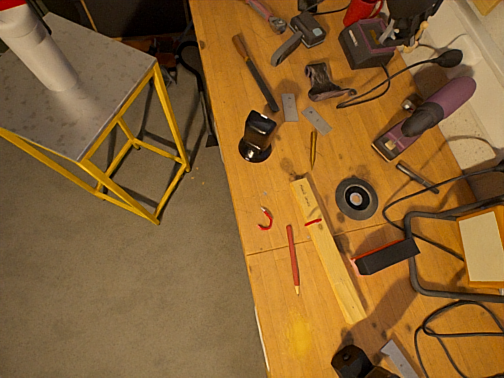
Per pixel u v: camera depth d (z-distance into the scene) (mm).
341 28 907
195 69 1900
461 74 667
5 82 713
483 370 585
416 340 587
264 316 577
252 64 792
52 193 1502
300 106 778
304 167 711
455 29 667
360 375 496
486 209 535
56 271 1370
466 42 628
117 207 1512
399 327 598
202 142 1707
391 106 813
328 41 879
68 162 1573
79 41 784
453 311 622
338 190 687
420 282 637
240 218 645
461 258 661
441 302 626
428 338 596
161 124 1721
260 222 647
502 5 597
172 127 1132
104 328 1307
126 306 1349
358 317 577
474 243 556
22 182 1506
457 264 662
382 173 729
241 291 1428
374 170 730
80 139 679
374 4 824
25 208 1460
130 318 1332
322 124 760
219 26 853
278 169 701
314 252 636
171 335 1326
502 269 488
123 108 749
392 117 799
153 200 1547
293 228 650
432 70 796
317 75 786
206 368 1293
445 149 778
